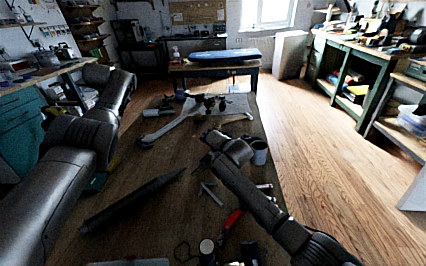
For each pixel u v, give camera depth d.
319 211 1.694
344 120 2.871
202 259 0.564
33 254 0.219
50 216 0.251
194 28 4.857
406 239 1.497
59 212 0.264
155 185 0.824
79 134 0.370
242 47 5.062
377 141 2.429
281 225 0.477
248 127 1.239
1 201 0.250
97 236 0.705
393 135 2.086
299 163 2.188
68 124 0.372
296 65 4.345
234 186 0.557
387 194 1.810
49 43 3.155
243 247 0.616
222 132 1.210
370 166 2.097
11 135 2.000
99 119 0.455
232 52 2.930
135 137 1.225
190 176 0.908
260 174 0.890
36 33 2.978
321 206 1.732
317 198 1.801
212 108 1.507
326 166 2.128
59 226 0.271
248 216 0.720
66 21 3.467
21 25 2.579
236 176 0.565
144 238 0.682
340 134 2.595
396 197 1.782
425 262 1.379
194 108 1.527
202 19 4.775
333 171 2.063
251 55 2.698
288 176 2.036
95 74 0.620
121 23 4.862
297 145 2.459
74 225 0.749
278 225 0.479
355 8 3.801
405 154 2.219
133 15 4.883
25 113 2.088
